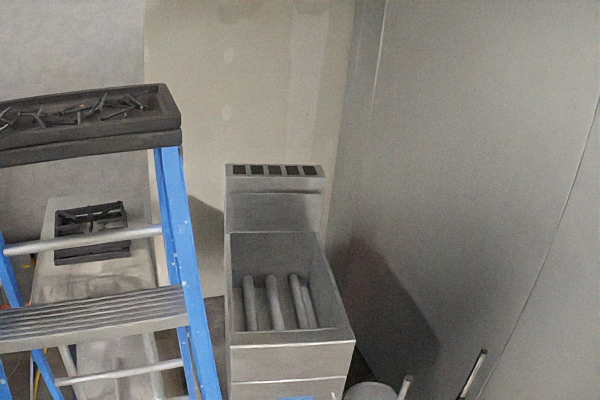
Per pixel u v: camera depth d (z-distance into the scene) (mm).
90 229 1638
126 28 1900
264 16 2109
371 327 2415
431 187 1807
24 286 2338
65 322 650
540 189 1272
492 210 1488
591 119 1054
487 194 1504
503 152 1406
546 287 1277
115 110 665
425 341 1943
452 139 1647
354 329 2615
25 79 1825
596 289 1091
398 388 2192
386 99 2041
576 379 1158
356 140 2358
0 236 783
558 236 1220
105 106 674
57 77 1885
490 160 1470
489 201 1498
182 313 703
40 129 546
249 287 1908
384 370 2317
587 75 1039
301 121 2476
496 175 1451
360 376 2417
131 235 891
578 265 1152
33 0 1662
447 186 1710
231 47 2134
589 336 1115
